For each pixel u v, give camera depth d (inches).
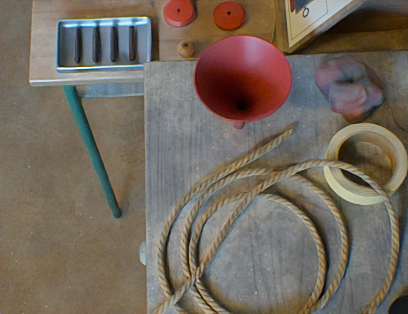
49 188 75.49
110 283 71.71
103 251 72.90
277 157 39.66
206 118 40.62
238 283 37.20
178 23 46.92
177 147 40.03
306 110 40.65
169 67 41.85
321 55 41.88
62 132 77.77
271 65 36.52
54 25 47.65
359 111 39.64
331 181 38.40
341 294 36.87
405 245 37.71
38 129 77.97
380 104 40.56
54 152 76.95
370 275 37.19
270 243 37.92
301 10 45.34
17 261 72.76
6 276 72.23
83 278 71.96
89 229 73.77
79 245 73.19
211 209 38.31
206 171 39.47
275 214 38.49
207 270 37.48
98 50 46.72
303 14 45.09
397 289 36.90
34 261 72.71
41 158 76.74
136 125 77.86
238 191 39.01
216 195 38.95
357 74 40.23
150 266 37.64
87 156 76.69
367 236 37.93
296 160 39.57
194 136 40.24
